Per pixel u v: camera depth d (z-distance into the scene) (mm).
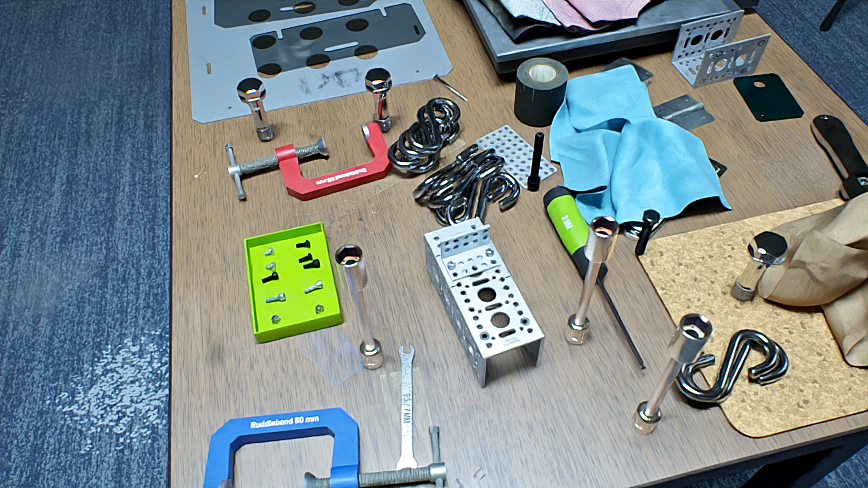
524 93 643
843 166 601
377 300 547
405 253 576
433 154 640
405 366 505
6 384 1340
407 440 469
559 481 451
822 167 618
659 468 453
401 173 636
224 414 491
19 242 1570
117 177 1691
